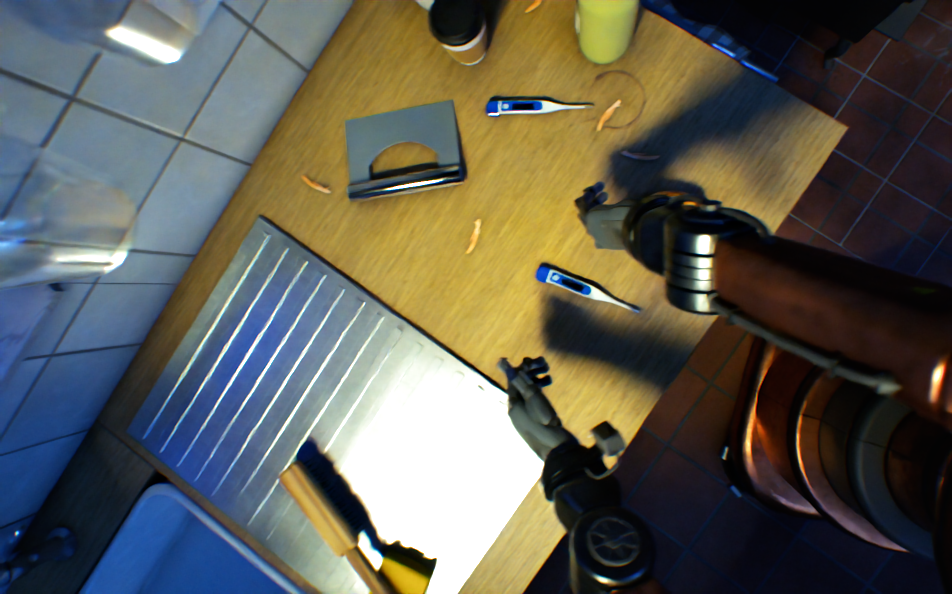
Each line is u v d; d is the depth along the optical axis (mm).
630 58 750
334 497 794
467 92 782
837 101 1543
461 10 676
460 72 784
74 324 705
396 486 781
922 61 1513
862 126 1533
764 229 407
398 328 780
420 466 776
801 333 352
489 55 778
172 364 834
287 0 695
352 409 789
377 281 797
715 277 418
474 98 781
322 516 743
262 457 806
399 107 796
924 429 874
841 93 1542
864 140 1532
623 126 750
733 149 729
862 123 1533
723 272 407
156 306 827
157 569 1046
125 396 854
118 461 854
